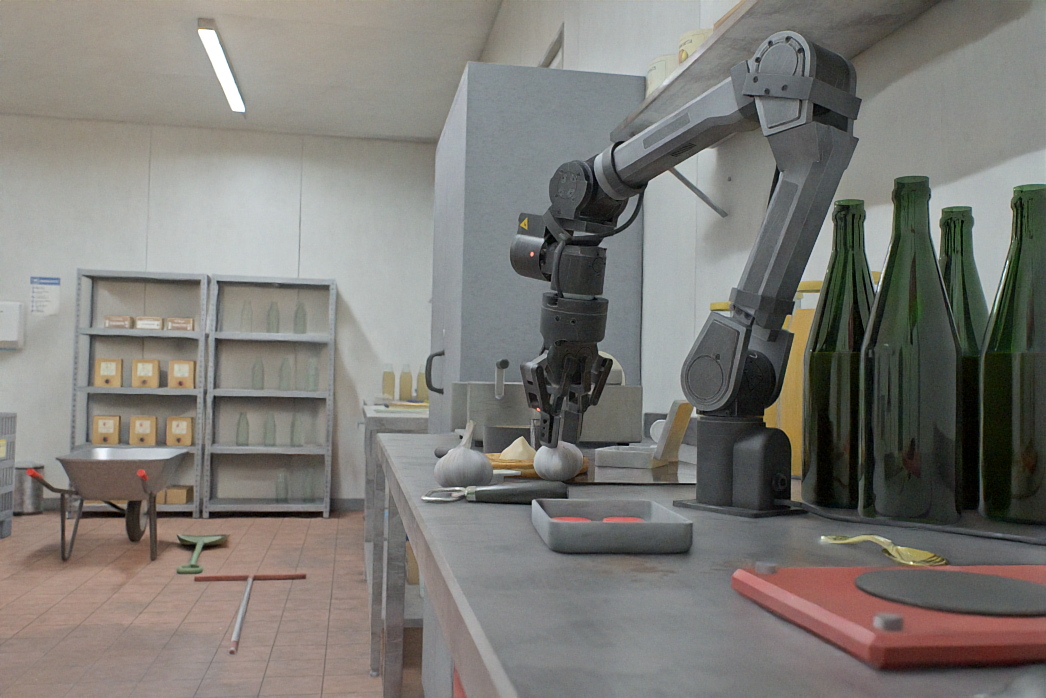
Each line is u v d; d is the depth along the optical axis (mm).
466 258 2320
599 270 1057
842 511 913
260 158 7625
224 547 5840
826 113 890
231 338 7535
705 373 891
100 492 5331
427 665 2954
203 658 3497
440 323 2853
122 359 7172
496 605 486
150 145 7486
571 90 2379
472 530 738
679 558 635
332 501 7639
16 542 5848
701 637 432
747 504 870
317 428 7641
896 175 1285
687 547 651
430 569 668
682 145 958
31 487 6997
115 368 7090
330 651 3626
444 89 6456
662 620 462
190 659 3480
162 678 3251
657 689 355
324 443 7647
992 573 530
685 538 649
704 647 415
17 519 6789
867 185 1357
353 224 7740
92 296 7359
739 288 889
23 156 7310
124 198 7432
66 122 7373
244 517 7149
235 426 7529
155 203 7472
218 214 7554
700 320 1995
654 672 377
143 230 7450
